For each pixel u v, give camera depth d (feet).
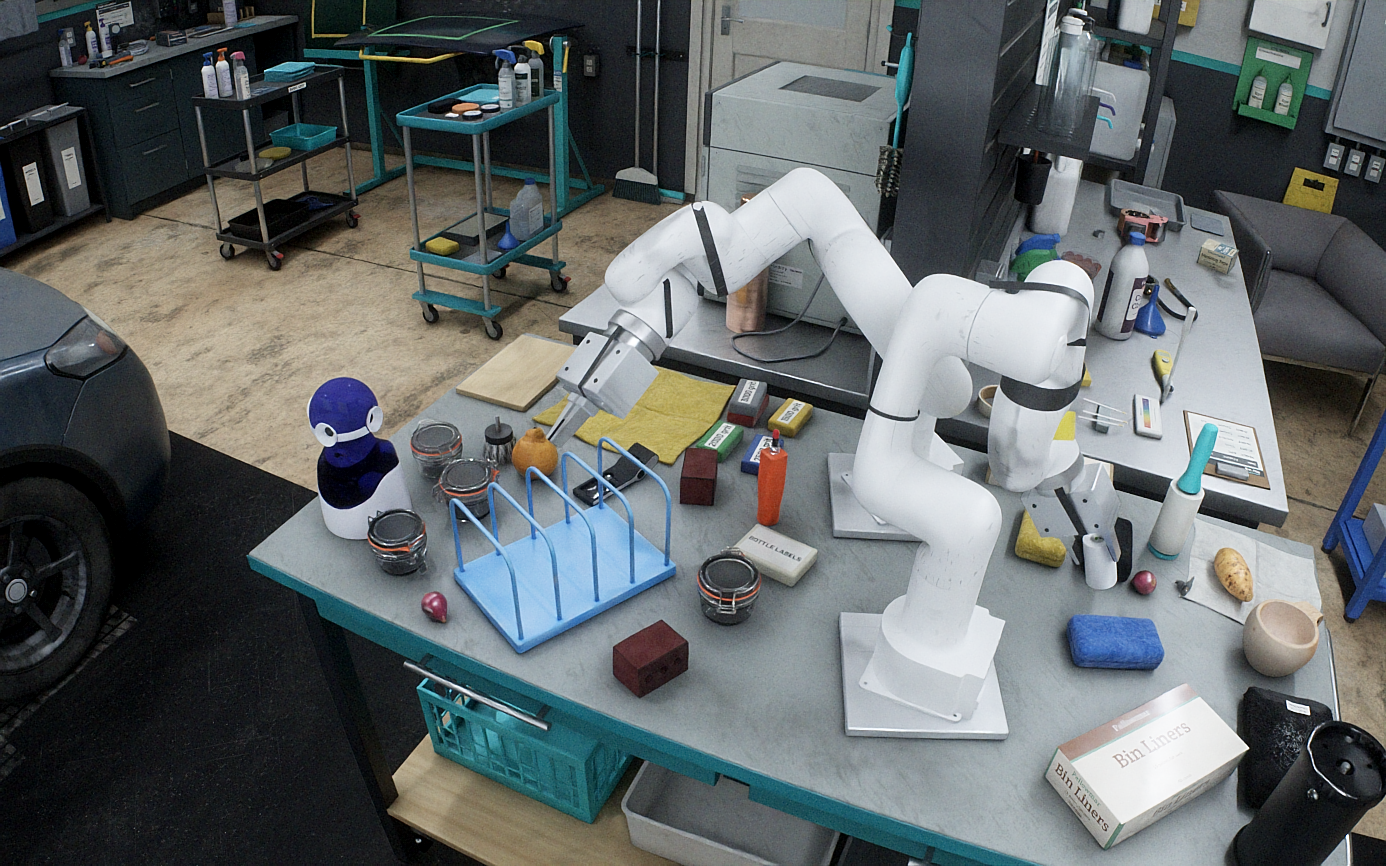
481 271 11.123
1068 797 3.178
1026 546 4.285
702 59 14.670
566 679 3.610
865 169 5.306
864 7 13.249
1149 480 4.919
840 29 13.612
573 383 3.714
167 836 5.639
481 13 15.019
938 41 4.056
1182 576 4.276
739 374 5.649
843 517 4.464
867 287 3.470
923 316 3.055
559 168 14.923
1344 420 11.365
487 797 5.492
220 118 16.410
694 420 5.138
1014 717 3.544
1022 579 4.227
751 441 5.045
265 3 17.399
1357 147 11.147
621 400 3.660
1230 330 6.506
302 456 9.493
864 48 13.604
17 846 5.315
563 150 14.719
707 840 4.898
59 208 14.470
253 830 5.801
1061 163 7.403
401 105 17.481
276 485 9.035
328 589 3.920
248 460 9.375
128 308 12.257
